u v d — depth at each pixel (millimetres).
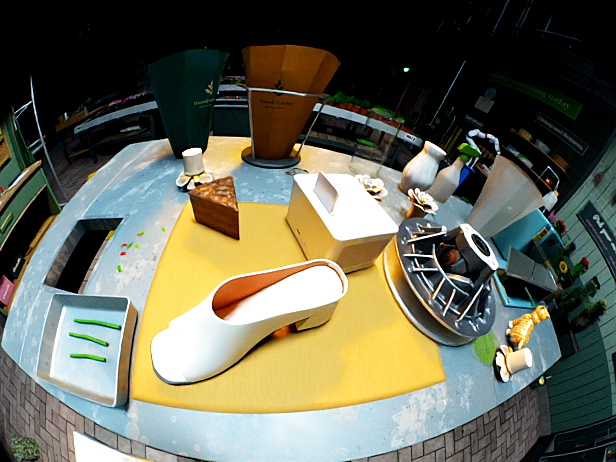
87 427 437
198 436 160
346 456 189
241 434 177
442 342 302
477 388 279
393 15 2685
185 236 287
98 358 146
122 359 152
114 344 170
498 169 2081
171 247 270
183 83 215
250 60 217
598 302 785
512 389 296
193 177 329
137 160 369
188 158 296
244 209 350
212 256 283
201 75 224
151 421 147
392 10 2376
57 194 1010
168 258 259
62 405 387
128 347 170
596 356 691
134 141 1951
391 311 316
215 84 281
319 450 188
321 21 5595
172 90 218
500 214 588
